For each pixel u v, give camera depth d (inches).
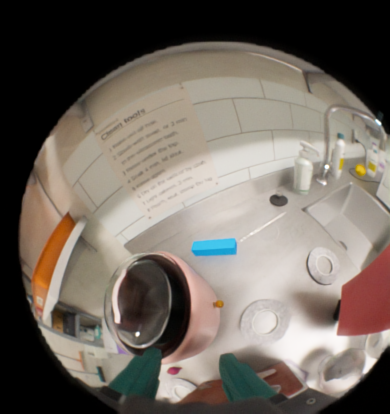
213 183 11.68
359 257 11.75
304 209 11.84
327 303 5.68
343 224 16.54
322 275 6.82
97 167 5.65
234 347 6.02
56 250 3.45
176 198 11.32
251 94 5.43
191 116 6.30
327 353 3.34
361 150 13.31
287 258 8.88
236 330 6.77
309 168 9.62
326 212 14.29
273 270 8.68
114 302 3.69
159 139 6.86
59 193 4.09
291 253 9.01
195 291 5.17
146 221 11.65
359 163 16.32
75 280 11.10
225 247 9.78
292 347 4.86
